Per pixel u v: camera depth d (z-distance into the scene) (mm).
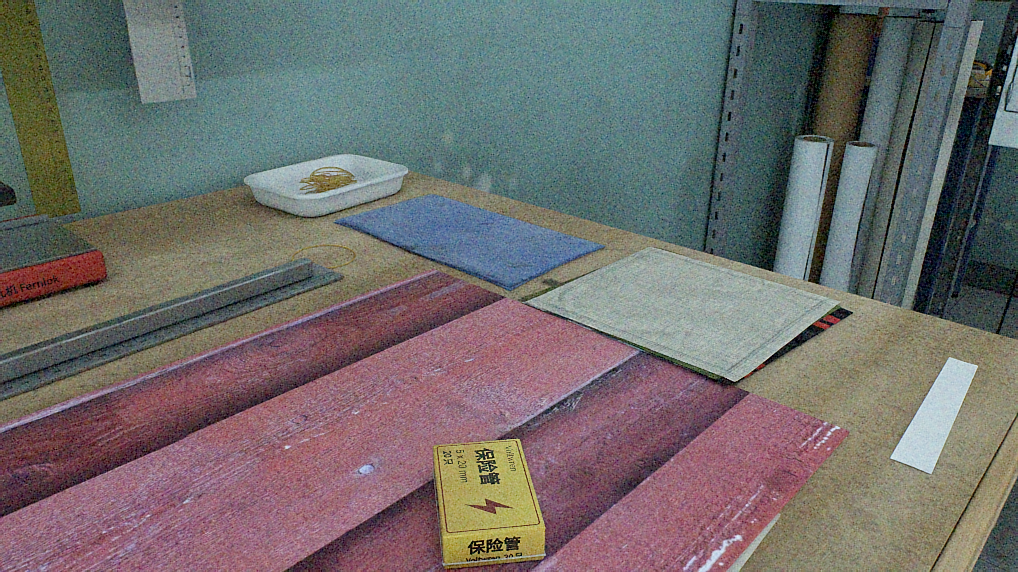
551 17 1295
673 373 522
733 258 2141
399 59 1083
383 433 452
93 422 459
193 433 450
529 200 1391
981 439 458
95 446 437
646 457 433
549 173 1413
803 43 2080
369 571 350
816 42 2143
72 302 624
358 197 865
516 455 400
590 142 1480
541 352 548
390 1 1044
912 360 549
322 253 734
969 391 510
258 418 465
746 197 2090
